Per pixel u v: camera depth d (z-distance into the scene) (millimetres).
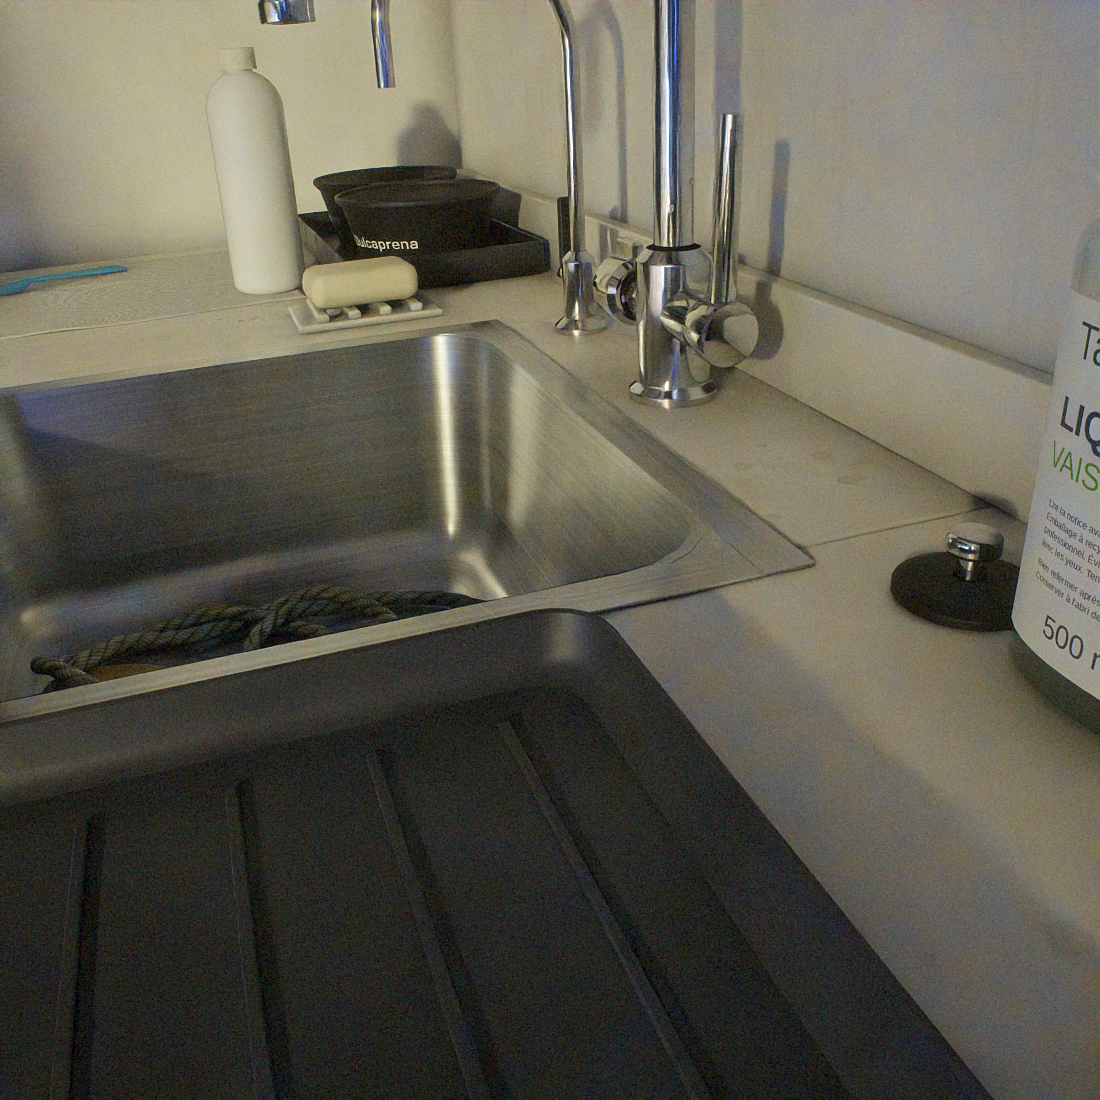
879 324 484
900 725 301
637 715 294
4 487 661
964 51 416
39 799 282
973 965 222
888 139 474
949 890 242
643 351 567
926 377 458
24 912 243
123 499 697
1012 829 259
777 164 568
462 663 320
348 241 1055
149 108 1081
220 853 260
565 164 884
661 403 567
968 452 441
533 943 229
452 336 723
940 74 432
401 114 1170
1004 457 420
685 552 405
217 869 255
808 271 560
